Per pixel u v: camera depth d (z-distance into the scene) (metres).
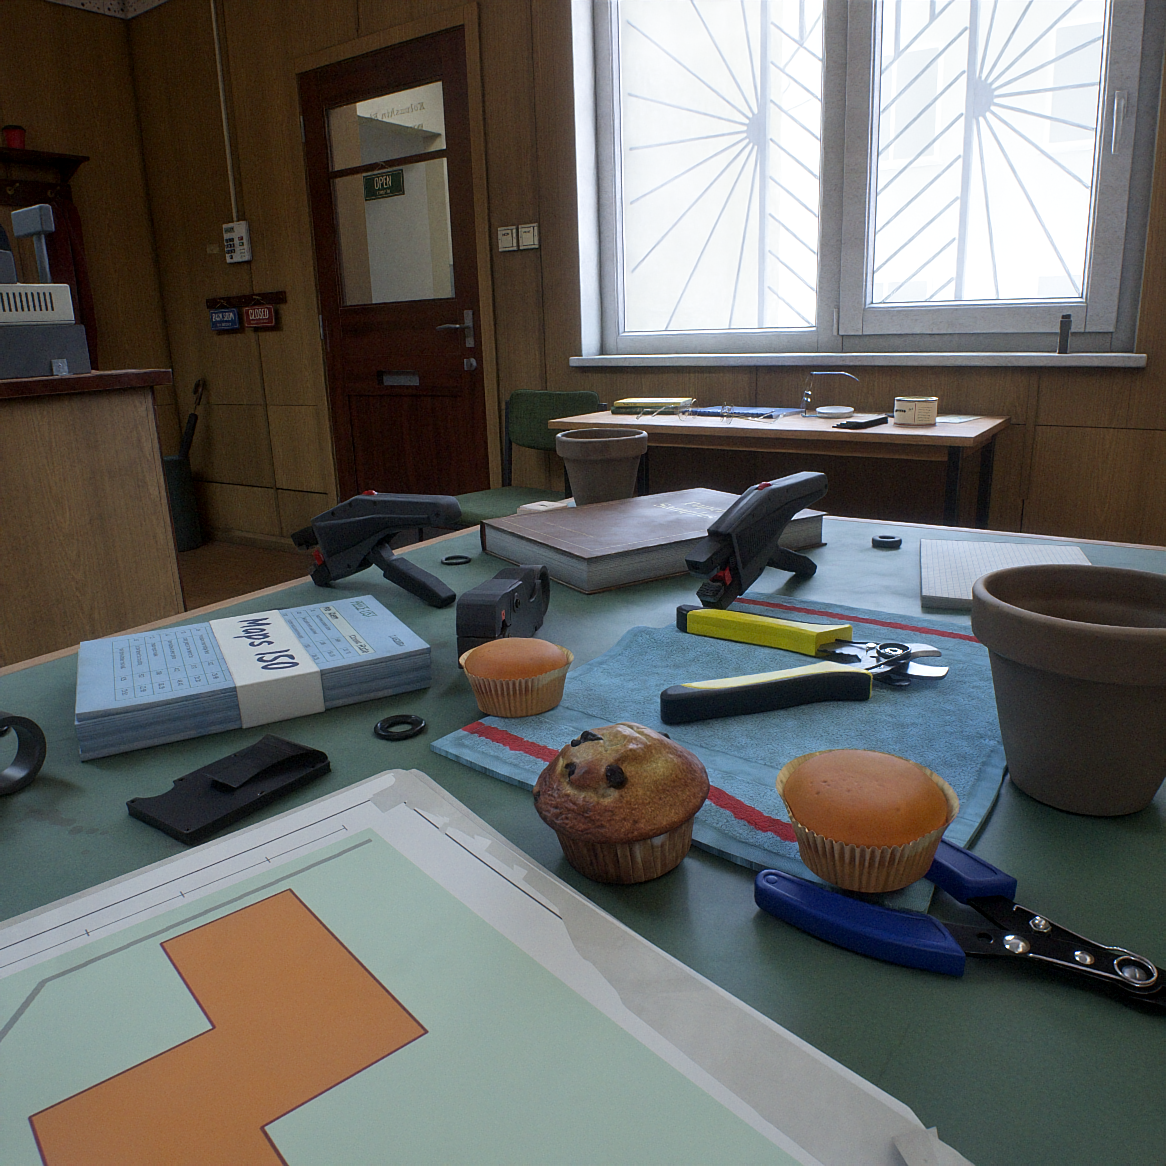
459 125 3.165
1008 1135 0.242
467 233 3.265
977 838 0.388
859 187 2.573
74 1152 0.232
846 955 0.319
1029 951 0.302
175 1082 0.255
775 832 0.392
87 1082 0.255
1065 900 0.343
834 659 0.594
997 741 0.469
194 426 4.353
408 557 0.928
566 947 0.310
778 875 0.345
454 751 0.481
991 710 0.507
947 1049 0.274
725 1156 0.227
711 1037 0.266
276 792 0.440
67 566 1.900
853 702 0.525
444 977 0.298
